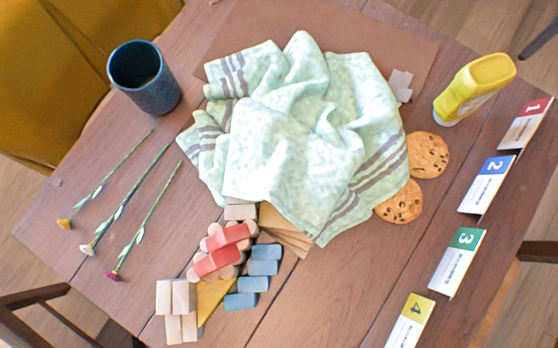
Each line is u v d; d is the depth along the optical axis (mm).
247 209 484
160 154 586
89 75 763
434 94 599
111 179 582
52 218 571
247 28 634
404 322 507
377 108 536
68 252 558
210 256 443
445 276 513
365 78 571
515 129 567
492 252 539
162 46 634
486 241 543
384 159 545
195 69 622
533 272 1210
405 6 1458
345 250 546
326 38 625
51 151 723
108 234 562
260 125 490
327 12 637
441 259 539
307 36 590
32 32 600
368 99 559
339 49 620
